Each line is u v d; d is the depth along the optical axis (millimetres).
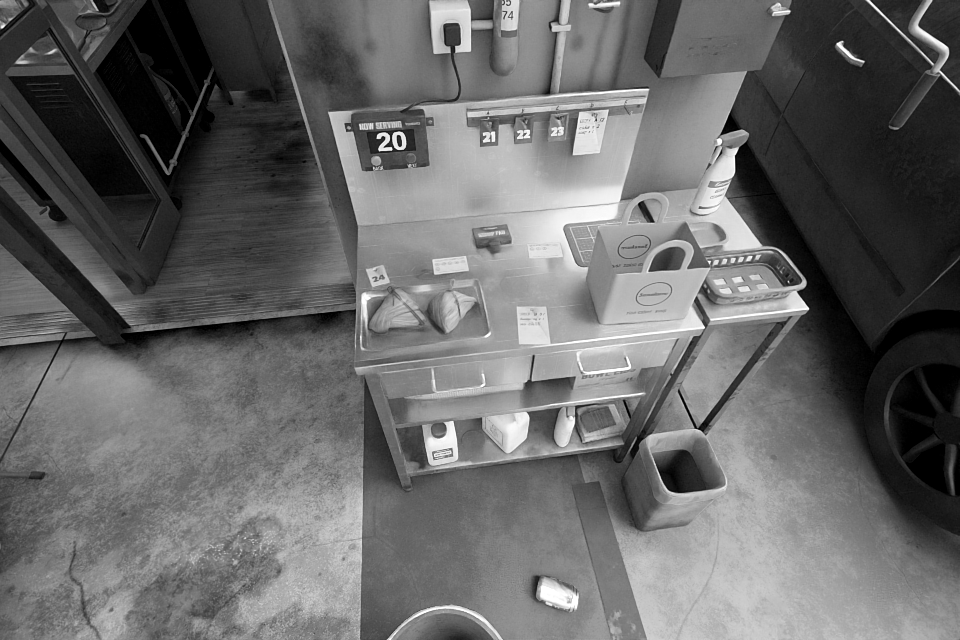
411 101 1230
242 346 2122
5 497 1724
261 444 1837
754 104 2577
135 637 1465
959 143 1519
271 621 1484
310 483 1744
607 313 1134
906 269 1638
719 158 1303
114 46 2283
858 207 1844
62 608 1514
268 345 2125
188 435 1862
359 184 1289
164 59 2853
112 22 2316
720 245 1341
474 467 1650
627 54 1218
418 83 1199
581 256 1312
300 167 2959
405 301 1114
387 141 1170
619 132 1279
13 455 1819
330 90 1184
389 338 1142
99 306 2052
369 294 1217
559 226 1394
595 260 1169
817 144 2073
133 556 1601
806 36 2191
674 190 1569
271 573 1564
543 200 1413
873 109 1809
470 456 1646
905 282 1643
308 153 3053
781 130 2332
